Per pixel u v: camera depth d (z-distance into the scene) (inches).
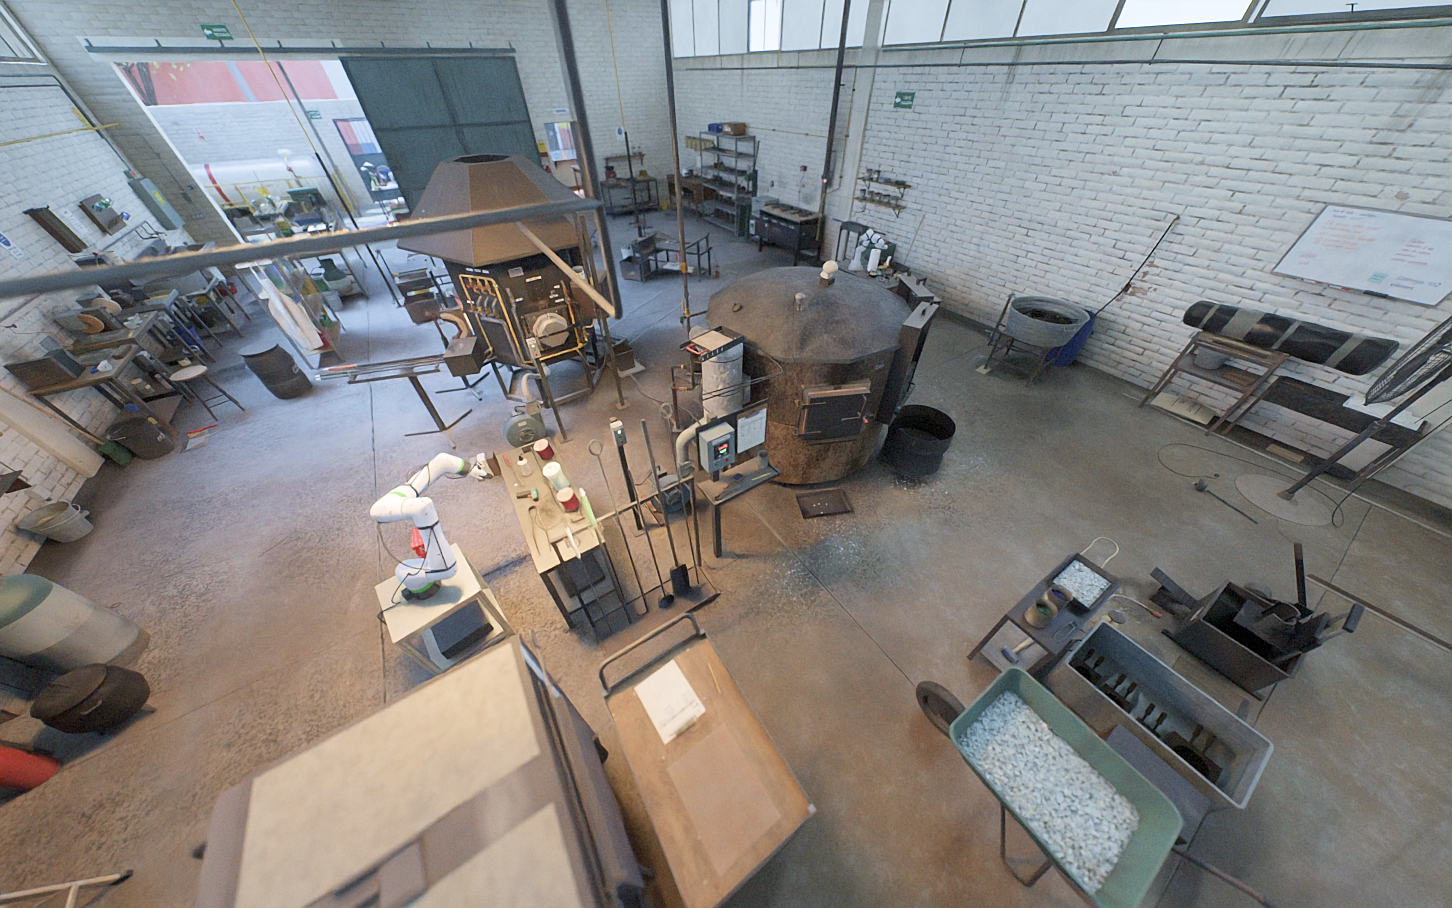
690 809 65.47
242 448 179.06
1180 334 185.98
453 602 97.61
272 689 108.37
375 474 166.57
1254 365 171.31
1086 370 215.32
